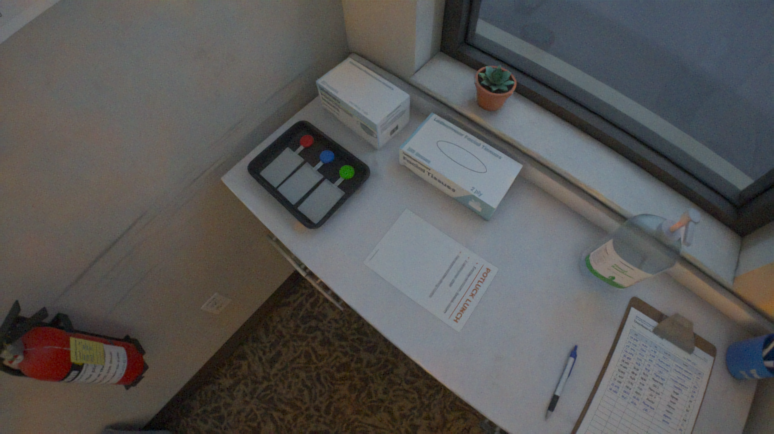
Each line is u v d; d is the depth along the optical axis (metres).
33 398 0.531
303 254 0.641
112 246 0.591
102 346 0.583
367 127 0.726
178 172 0.653
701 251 0.539
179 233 0.741
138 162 0.561
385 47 0.785
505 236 0.660
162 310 0.817
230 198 0.833
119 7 0.400
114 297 0.651
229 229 0.894
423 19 0.678
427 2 0.652
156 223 0.667
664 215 0.582
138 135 0.535
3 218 0.376
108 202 0.542
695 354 0.510
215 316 1.062
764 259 0.453
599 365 0.523
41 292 0.481
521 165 0.674
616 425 0.460
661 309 0.568
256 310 1.293
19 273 0.429
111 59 0.430
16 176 0.375
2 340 0.369
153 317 0.798
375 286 0.610
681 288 0.586
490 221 0.677
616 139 0.645
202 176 0.716
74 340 0.512
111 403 0.794
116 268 0.624
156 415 1.045
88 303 0.592
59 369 0.457
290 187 0.712
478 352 0.547
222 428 1.116
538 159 0.667
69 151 0.437
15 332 0.399
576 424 0.471
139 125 0.527
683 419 0.450
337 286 0.610
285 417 1.157
